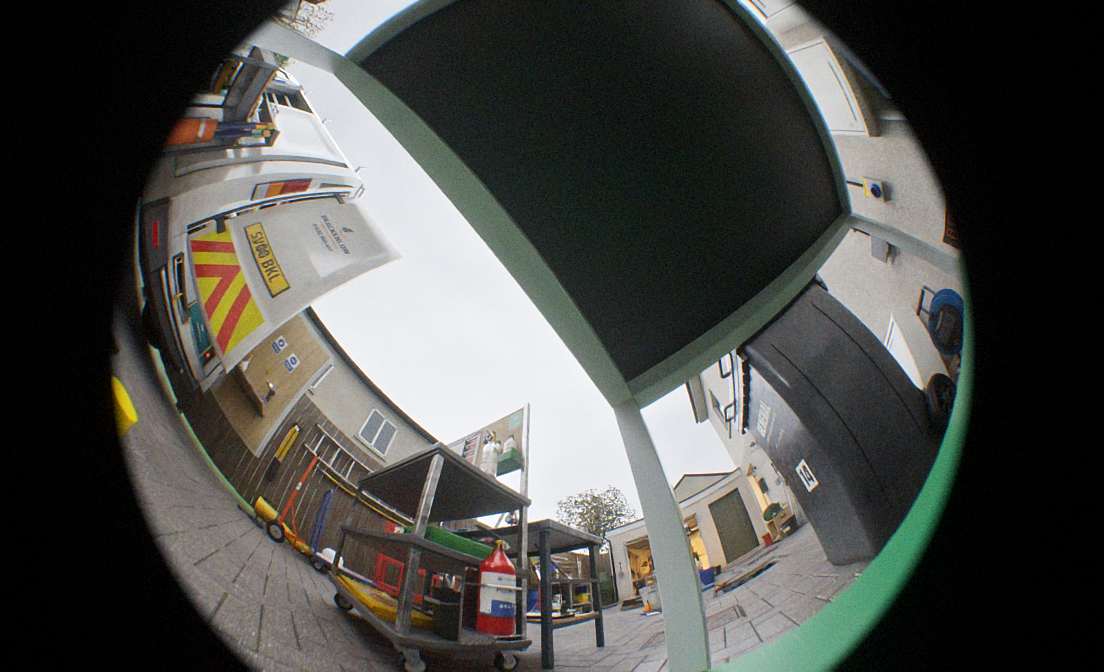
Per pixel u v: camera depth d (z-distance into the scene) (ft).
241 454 2.082
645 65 0.433
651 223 0.974
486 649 0.788
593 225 0.994
